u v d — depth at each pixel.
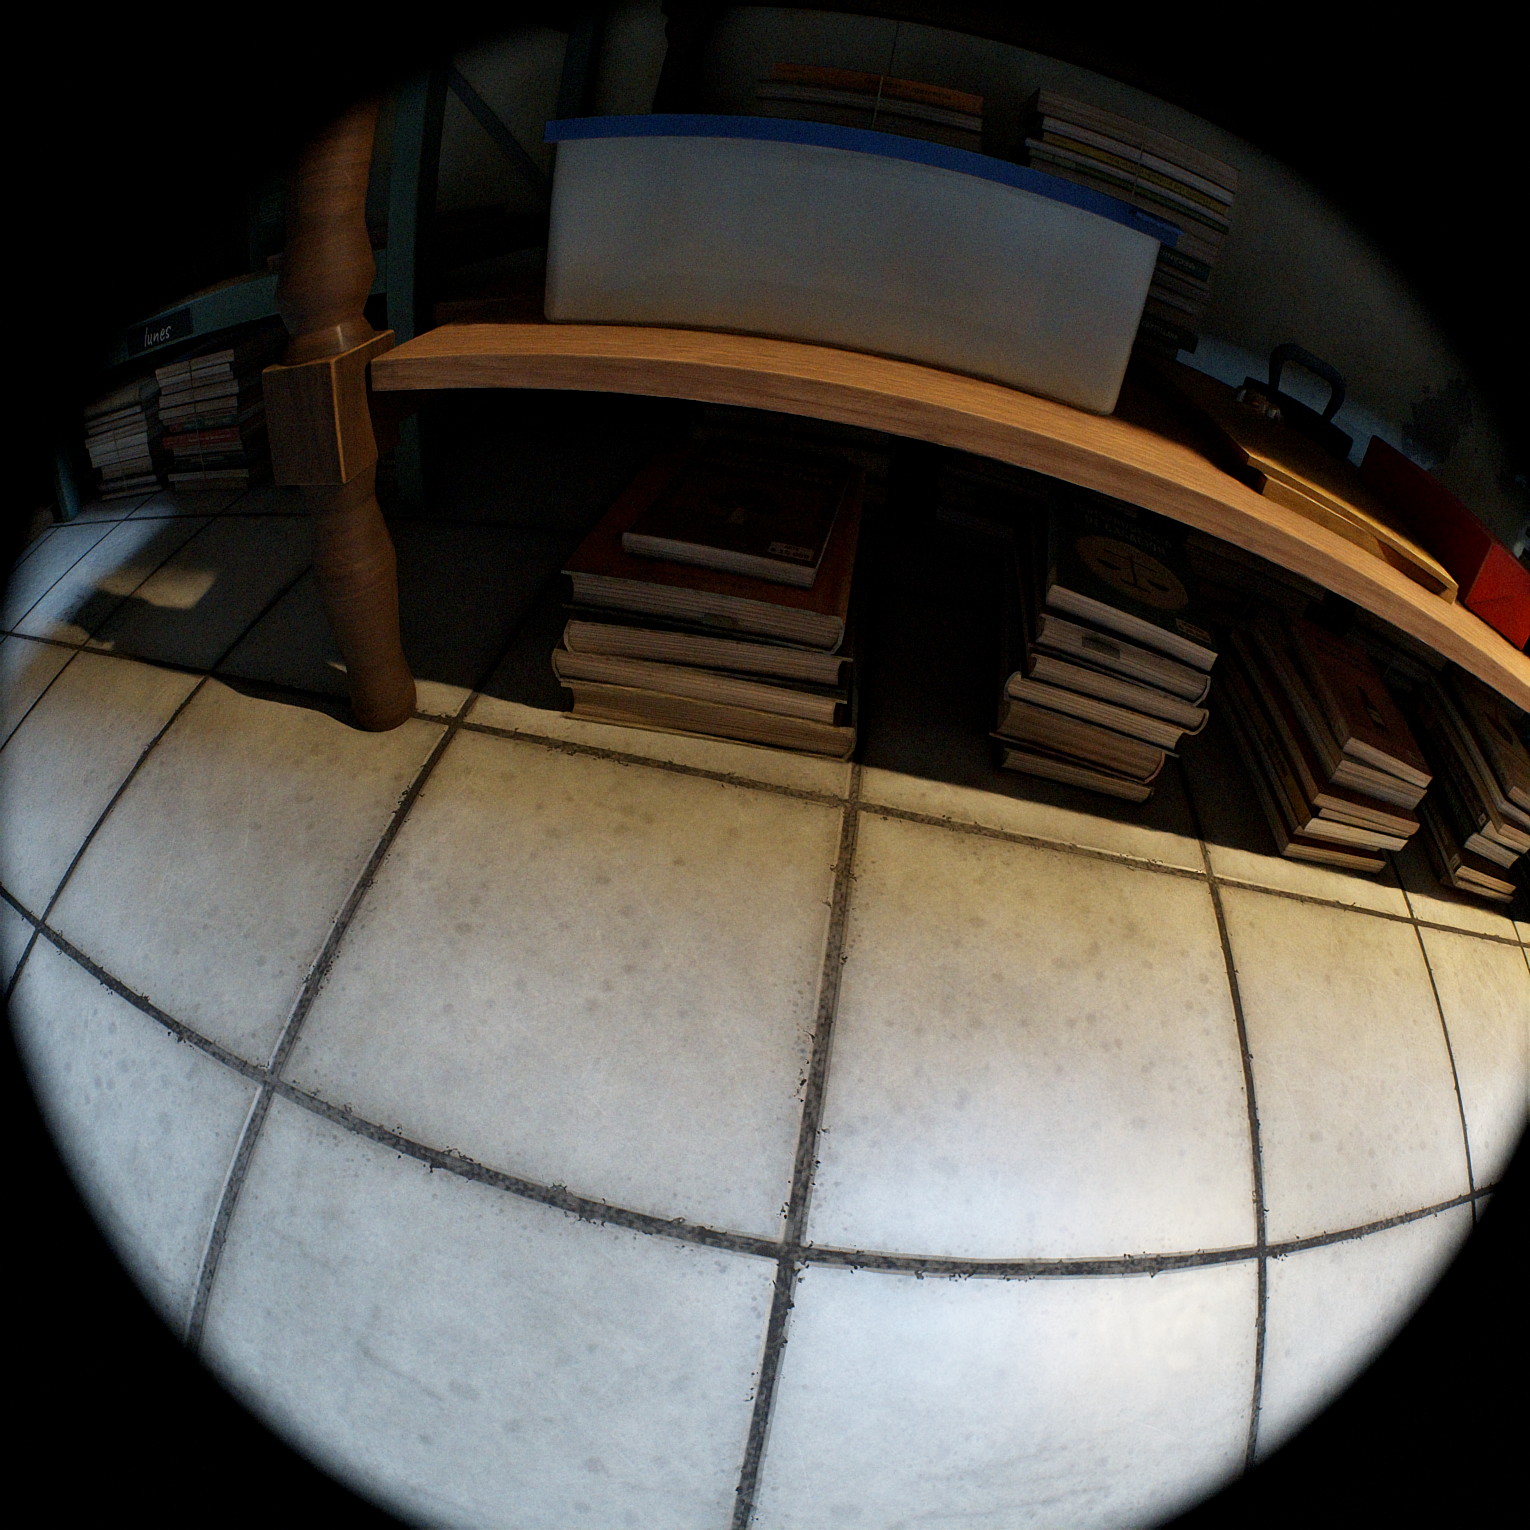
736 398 0.310
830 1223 0.308
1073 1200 0.323
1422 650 0.702
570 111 0.608
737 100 0.623
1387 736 0.464
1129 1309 0.278
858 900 0.440
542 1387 0.231
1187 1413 0.229
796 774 0.502
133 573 0.594
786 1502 0.205
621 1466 0.209
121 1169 0.227
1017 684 0.485
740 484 0.508
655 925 0.409
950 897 0.450
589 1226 0.291
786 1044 0.371
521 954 0.383
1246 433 0.380
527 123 0.642
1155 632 0.425
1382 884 0.515
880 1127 0.346
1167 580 0.475
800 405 0.309
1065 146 0.449
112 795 0.390
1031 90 0.547
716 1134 0.333
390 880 0.398
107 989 0.294
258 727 0.462
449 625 0.567
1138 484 0.304
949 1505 0.205
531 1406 0.223
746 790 0.487
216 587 0.580
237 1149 0.266
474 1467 0.192
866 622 0.638
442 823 0.433
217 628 0.535
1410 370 0.642
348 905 0.381
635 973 0.387
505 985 0.369
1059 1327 0.274
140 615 0.540
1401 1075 0.377
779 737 0.509
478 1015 0.354
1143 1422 0.230
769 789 0.490
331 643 0.536
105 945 0.313
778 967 0.402
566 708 0.516
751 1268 0.289
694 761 0.498
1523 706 0.308
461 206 0.740
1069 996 0.410
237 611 0.555
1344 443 0.593
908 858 0.466
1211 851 0.509
